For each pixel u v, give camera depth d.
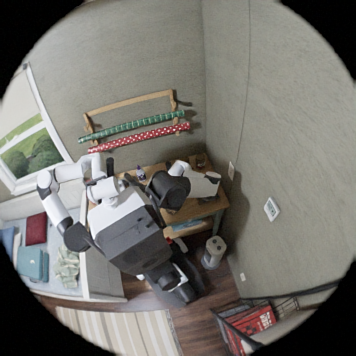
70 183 1.338
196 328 1.151
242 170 0.923
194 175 0.956
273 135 0.572
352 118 0.217
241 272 1.234
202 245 1.770
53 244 1.271
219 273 1.542
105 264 1.318
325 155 0.341
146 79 0.995
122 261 0.486
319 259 0.375
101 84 0.926
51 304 1.166
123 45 0.784
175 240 1.654
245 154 0.844
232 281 1.464
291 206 0.540
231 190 1.165
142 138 1.204
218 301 1.337
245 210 0.988
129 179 1.148
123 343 0.993
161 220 0.637
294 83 0.378
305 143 0.414
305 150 0.421
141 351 0.940
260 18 0.361
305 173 0.441
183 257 1.543
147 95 1.066
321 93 0.292
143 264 0.576
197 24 0.777
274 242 0.688
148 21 0.707
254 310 0.743
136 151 1.397
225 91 0.860
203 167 1.443
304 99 0.363
